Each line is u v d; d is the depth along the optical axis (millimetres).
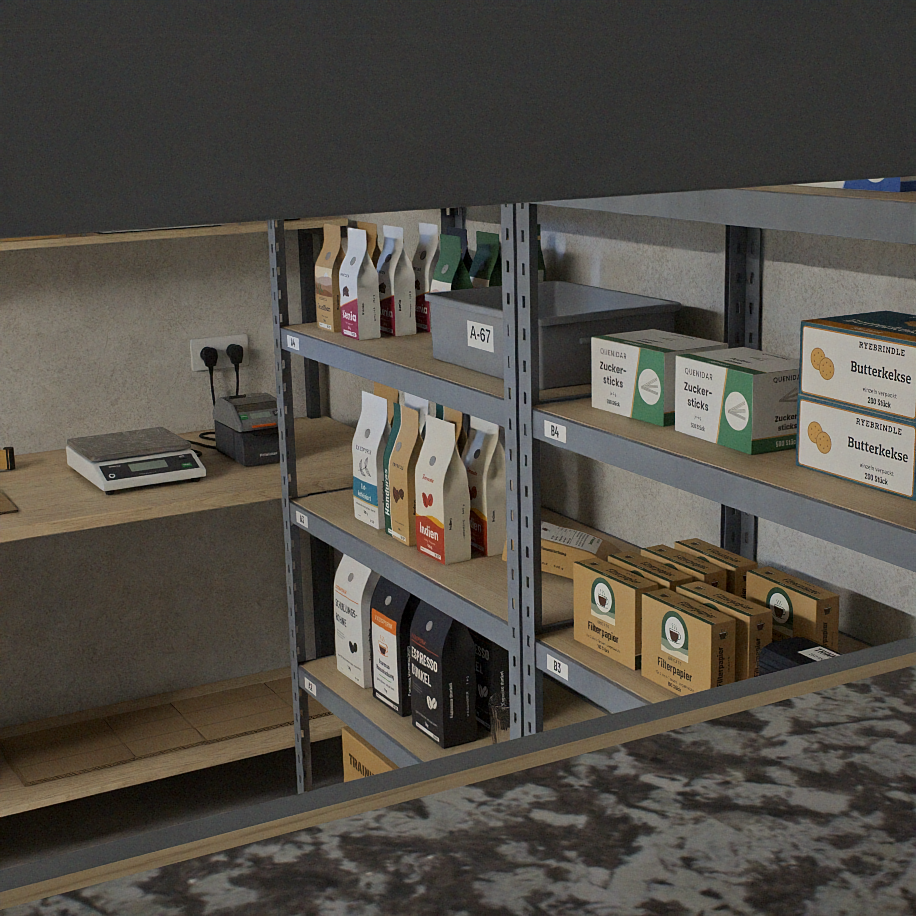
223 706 4007
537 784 310
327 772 4115
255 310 4084
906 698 348
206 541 4146
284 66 270
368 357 2896
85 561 3993
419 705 3063
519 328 2393
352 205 281
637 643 2346
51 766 3677
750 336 2618
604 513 3090
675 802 301
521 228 2348
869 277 2352
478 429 2954
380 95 280
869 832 288
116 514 3312
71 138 255
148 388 3984
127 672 4111
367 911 264
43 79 251
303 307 4111
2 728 3929
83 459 3540
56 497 3433
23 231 254
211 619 4199
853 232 1732
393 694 3167
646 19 304
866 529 1779
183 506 3383
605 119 304
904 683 357
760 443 2080
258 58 267
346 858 283
